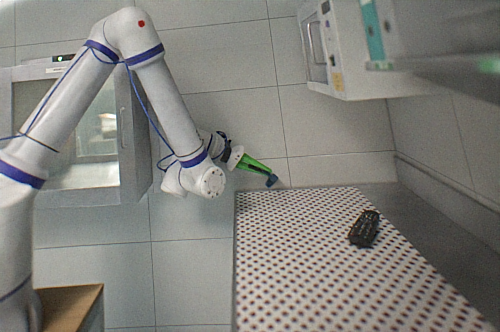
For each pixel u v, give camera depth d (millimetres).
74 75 1000
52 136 921
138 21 988
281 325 653
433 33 583
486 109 814
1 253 665
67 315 747
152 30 1021
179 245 1353
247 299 728
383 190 1234
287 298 720
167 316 1320
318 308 687
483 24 422
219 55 1454
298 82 1401
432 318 652
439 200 1041
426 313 664
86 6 1557
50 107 946
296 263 836
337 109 1368
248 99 1412
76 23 1549
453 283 740
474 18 431
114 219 1396
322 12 972
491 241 850
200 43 1471
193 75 1453
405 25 589
